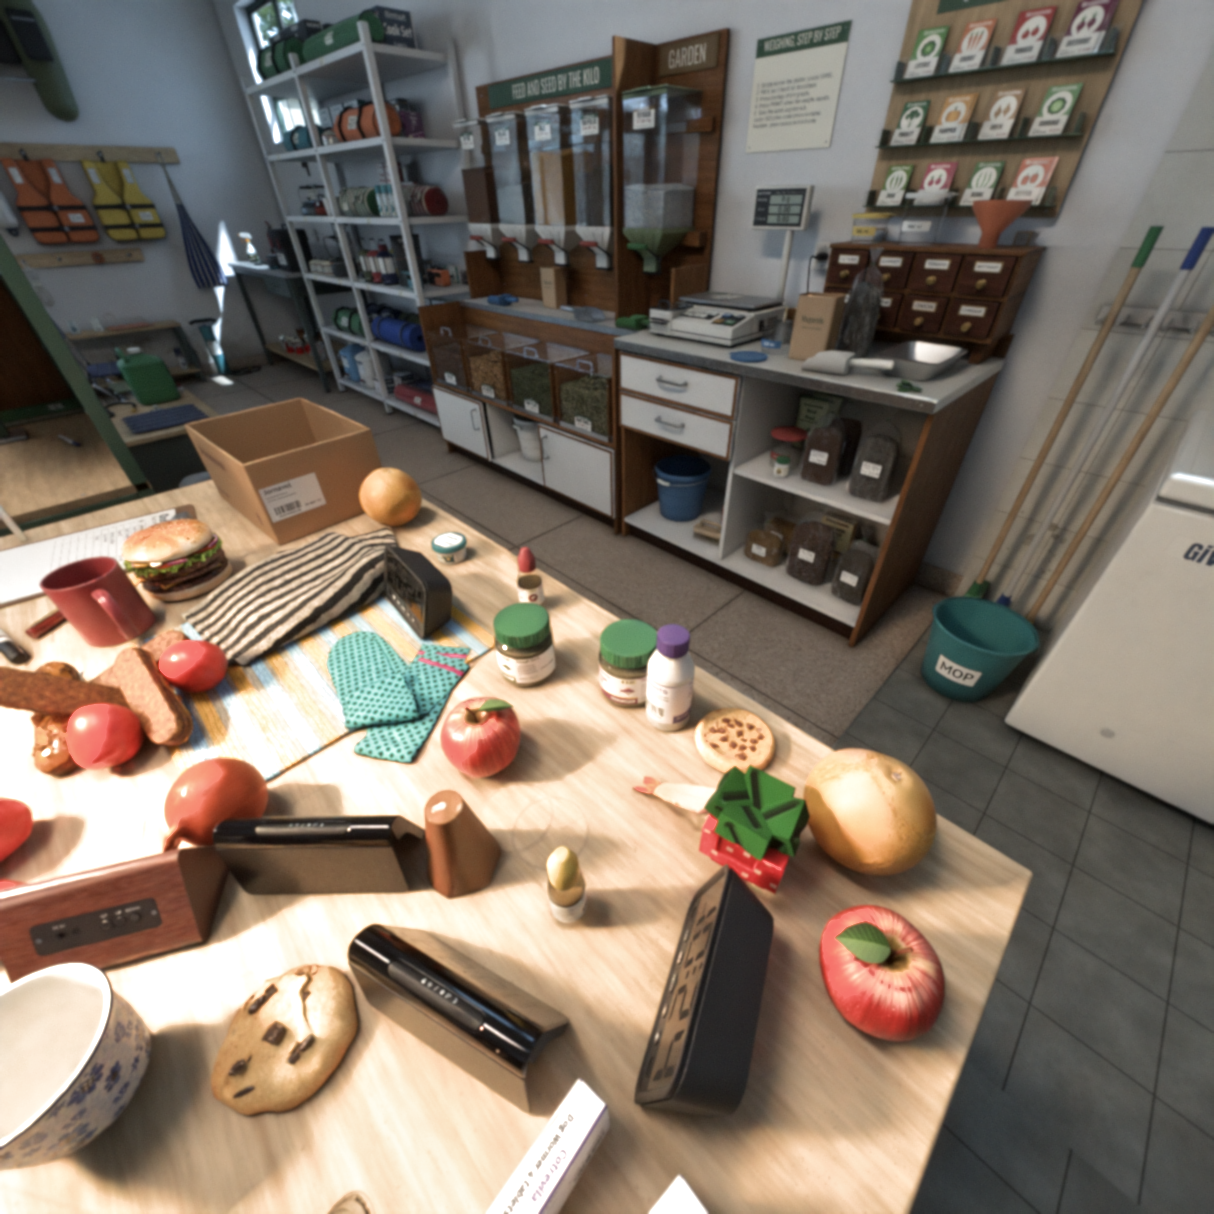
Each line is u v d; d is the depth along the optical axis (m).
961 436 1.761
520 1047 0.312
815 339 1.680
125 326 4.567
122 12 3.990
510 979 0.408
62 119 3.902
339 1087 0.360
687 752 0.572
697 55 1.949
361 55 2.619
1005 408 1.800
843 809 0.426
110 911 0.408
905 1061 0.366
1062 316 1.602
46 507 1.111
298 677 0.665
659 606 2.172
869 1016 0.345
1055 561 1.882
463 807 0.429
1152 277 1.435
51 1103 0.288
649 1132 0.341
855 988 0.349
